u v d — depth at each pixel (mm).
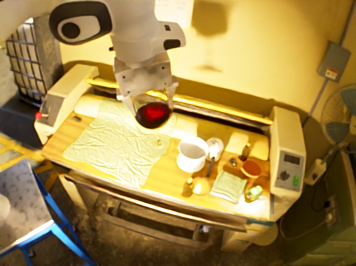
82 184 1155
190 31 1073
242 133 1059
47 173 1879
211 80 1245
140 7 292
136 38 335
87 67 1252
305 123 1217
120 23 309
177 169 939
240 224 1102
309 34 890
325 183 1247
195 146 924
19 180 819
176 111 1241
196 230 1531
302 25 873
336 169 1183
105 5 276
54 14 268
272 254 1553
